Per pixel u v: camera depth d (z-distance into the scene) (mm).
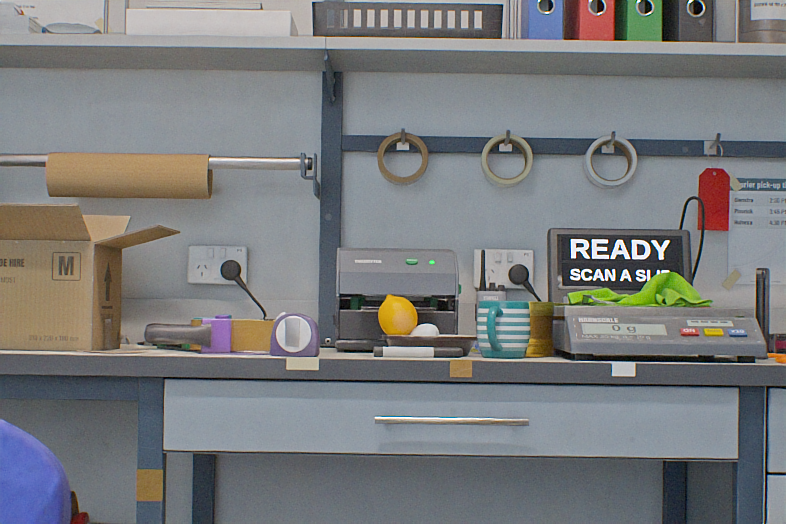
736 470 2470
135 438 3185
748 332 2480
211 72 3203
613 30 2880
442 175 3194
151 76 3204
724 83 3196
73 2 3207
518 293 3187
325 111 3150
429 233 3192
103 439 3185
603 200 3191
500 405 2447
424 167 3088
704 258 3187
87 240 2565
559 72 3117
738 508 2462
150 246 3195
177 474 3182
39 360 2426
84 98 3203
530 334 2610
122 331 3166
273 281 3191
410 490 3178
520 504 3176
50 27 2938
